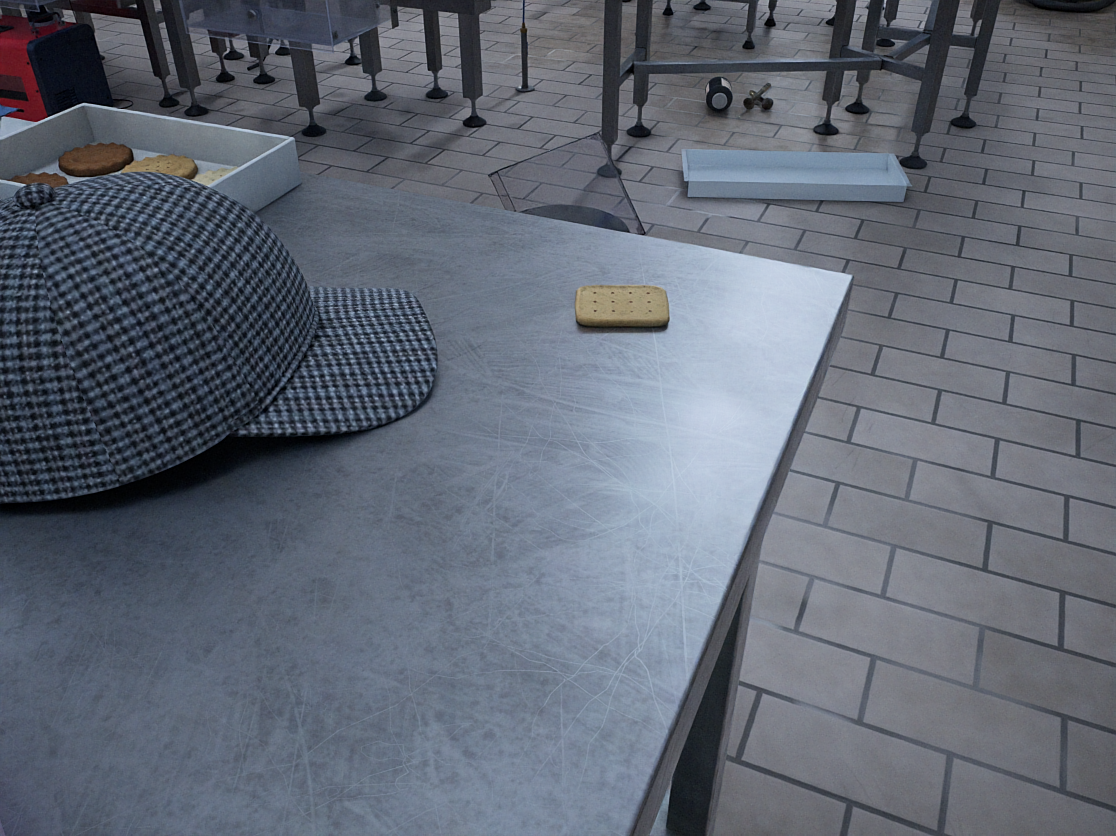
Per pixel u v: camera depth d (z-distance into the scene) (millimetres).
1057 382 1989
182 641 369
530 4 4471
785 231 2557
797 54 3823
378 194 701
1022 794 1244
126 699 348
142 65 3754
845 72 3636
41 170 730
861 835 1200
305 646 367
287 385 470
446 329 550
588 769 324
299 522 422
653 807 338
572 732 335
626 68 2799
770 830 1206
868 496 1708
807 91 3464
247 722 339
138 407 415
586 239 641
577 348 534
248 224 459
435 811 312
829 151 3005
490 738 334
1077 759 1284
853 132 3135
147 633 372
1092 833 1200
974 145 3039
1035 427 1867
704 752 824
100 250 412
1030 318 2193
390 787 319
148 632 373
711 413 485
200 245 434
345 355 492
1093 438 1838
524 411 487
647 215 2641
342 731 336
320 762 327
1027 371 2022
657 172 2880
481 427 476
